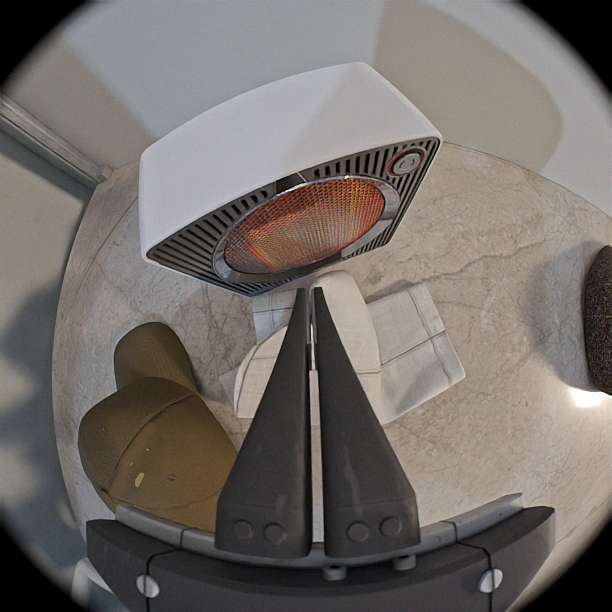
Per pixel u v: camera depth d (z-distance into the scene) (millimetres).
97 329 281
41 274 478
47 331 522
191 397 204
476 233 207
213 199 81
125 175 337
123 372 224
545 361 167
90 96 153
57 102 130
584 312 158
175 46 124
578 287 165
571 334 161
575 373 151
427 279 210
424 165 97
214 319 243
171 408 166
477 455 168
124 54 110
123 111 207
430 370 191
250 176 79
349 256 216
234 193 79
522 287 187
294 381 62
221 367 232
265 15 102
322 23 110
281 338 127
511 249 196
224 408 225
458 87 142
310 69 172
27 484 273
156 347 232
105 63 111
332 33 121
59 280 563
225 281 164
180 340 247
